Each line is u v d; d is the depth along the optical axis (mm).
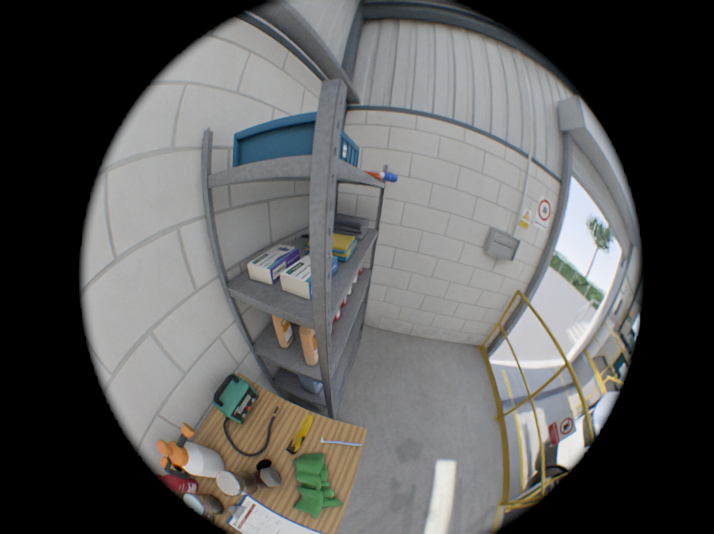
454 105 844
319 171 244
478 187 1128
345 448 406
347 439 439
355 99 925
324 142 217
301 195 912
